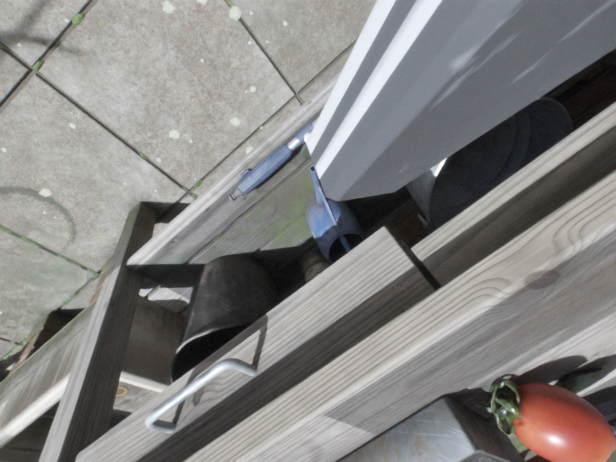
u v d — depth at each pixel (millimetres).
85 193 917
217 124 902
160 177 946
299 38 831
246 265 774
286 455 245
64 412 490
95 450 404
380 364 209
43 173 858
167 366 801
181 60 792
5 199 871
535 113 555
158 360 790
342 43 866
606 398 279
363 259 319
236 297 658
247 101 888
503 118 53
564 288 206
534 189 254
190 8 738
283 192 742
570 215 192
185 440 323
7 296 1041
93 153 862
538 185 254
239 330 865
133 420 392
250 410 296
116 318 637
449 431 239
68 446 443
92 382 523
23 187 865
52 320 1093
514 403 259
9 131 784
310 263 841
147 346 790
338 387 217
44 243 971
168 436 340
